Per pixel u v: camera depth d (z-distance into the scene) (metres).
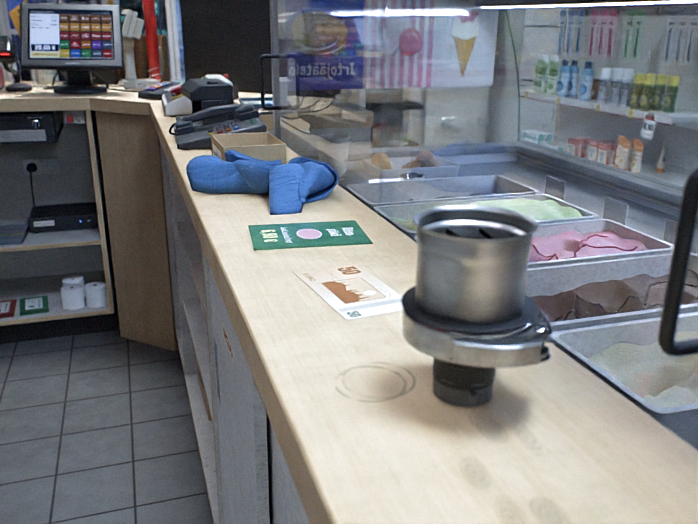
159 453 2.000
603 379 0.686
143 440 2.061
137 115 2.352
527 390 0.529
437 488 0.417
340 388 0.529
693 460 0.448
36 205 2.921
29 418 2.171
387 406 0.505
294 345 0.597
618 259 1.007
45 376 2.422
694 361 0.775
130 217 2.509
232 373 1.038
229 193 1.113
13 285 2.911
